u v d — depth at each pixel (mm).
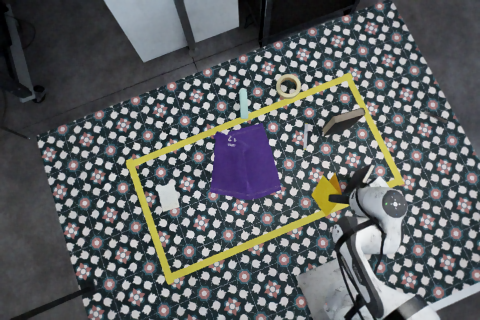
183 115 1511
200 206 1431
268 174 1452
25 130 2250
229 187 1443
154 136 1494
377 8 1602
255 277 1372
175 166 1466
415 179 1441
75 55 2352
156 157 1475
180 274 1378
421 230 1399
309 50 1564
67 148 1489
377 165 1455
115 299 1363
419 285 1357
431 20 2365
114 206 1436
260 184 1444
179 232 1412
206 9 1979
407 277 1364
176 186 1449
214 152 1474
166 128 1500
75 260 1395
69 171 1469
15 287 2053
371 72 1539
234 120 1503
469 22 2358
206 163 1467
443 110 1499
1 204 2154
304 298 1354
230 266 1382
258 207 1427
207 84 1538
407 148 1468
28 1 2442
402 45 1563
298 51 1564
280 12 2188
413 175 1444
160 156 1476
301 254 1387
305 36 1578
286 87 1530
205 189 1445
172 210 1430
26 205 2151
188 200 1437
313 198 1431
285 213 1421
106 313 1352
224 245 1399
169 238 1407
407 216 1411
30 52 2361
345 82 1531
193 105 1520
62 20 2407
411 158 1459
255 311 1347
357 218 885
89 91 2297
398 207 833
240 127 1497
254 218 1419
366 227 856
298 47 1568
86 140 1495
